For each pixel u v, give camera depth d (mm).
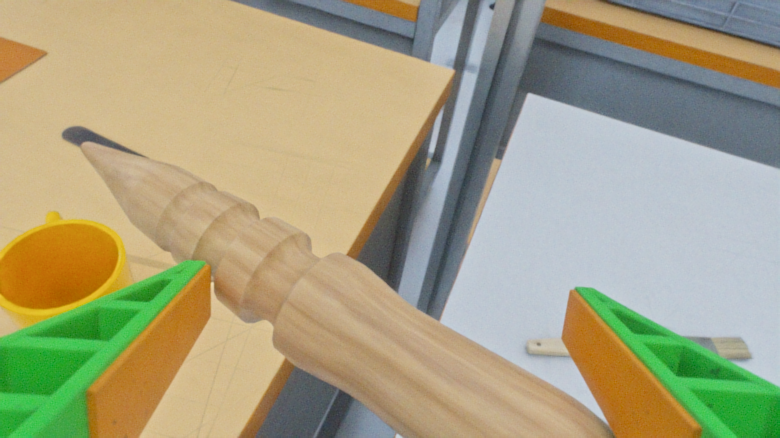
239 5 821
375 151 635
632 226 599
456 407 98
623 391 91
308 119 660
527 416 96
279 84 701
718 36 928
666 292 542
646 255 572
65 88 648
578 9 939
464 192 1022
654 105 988
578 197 621
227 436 404
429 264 1159
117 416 76
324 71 731
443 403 99
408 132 665
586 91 1016
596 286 537
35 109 618
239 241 116
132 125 618
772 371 495
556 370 471
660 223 607
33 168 558
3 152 569
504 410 97
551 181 634
